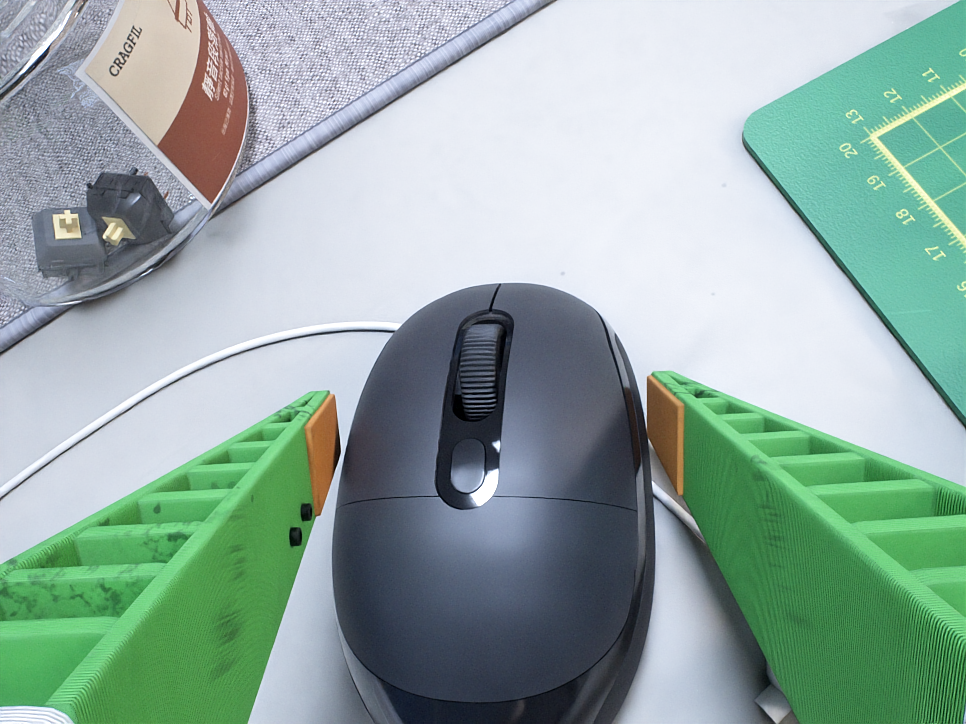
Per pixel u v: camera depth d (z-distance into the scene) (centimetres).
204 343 20.0
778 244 18.0
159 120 17.7
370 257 19.9
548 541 13.3
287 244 20.5
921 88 18.3
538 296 16.7
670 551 16.3
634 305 18.2
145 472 19.1
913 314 16.7
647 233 18.7
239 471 11.1
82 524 9.2
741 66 19.7
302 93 21.7
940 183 17.5
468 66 21.3
